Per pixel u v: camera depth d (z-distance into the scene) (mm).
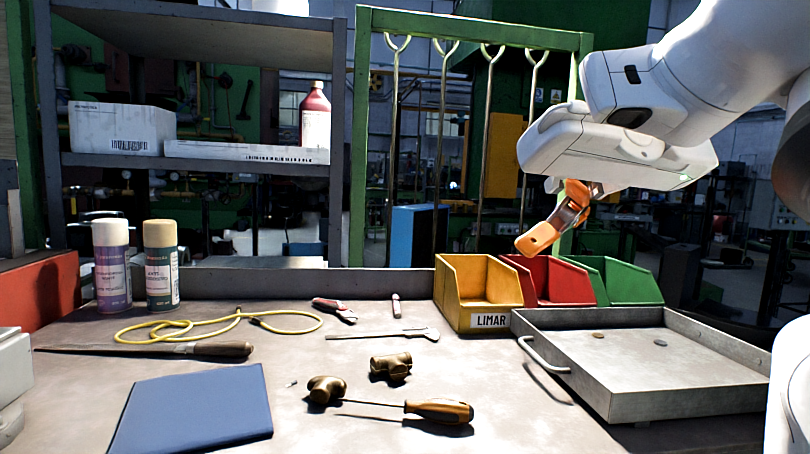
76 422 490
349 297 1018
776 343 395
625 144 376
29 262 768
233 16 938
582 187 448
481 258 1047
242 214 3578
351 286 1015
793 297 4495
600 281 911
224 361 665
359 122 1021
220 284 959
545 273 1086
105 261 821
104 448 449
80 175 2889
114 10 895
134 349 664
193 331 775
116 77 2707
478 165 3870
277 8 1066
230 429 479
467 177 4119
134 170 1327
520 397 601
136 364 638
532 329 732
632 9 3466
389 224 1165
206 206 2735
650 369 673
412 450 475
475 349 760
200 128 2704
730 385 545
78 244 1282
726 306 2617
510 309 840
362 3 11016
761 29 248
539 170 412
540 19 3280
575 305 858
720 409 549
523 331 767
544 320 838
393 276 1029
